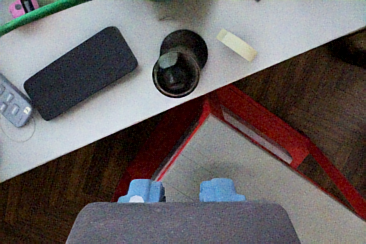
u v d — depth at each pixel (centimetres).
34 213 161.9
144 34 55.7
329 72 137.7
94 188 156.3
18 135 61.4
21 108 57.9
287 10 53.7
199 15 54.5
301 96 141.0
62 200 158.9
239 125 119.3
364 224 61.5
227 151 58.2
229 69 56.8
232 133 57.2
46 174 155.4
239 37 55.2
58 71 55.7
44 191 158.0
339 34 54.3
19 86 58.8
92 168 153.5
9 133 61.4
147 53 56.5
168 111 130.8
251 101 128.5
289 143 131.0
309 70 137.8
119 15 54.9
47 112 57.7
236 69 56.7
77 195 157.7
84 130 60.6
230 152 58.2
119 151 150.7
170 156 125.7
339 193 152.9
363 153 147.0
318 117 143.2
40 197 159.1
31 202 160.2
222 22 54.7
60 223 162.7
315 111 142.5
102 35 53.8
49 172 155.1
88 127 60.4
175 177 59.8
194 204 5.2
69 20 55.4
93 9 54.8
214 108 63.4
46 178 156.0
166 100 58.6
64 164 153.6
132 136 148.6
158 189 11.2
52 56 57.1
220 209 5.0
